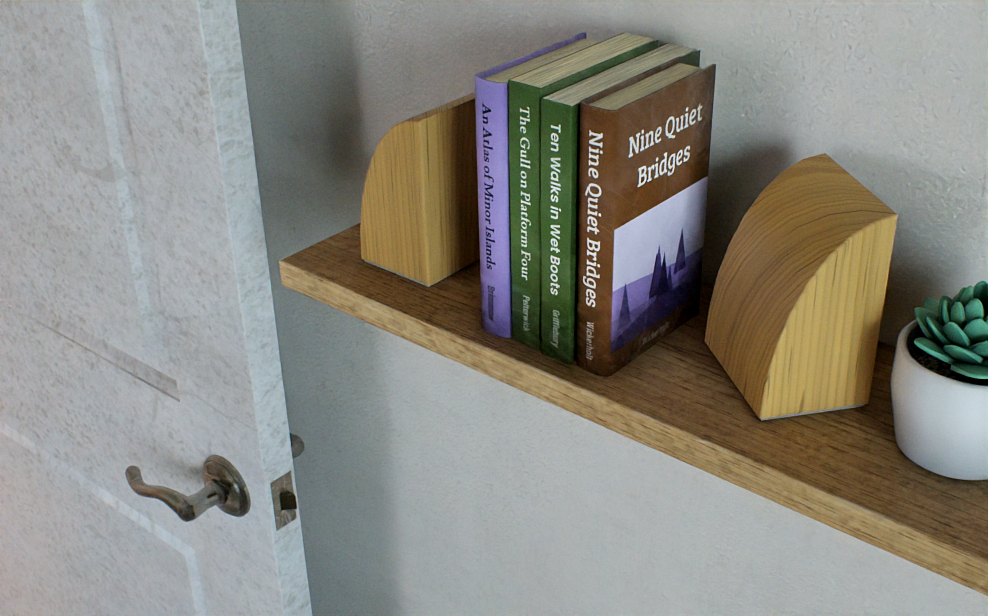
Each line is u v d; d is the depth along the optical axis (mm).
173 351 1154
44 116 1143
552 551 1129
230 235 1013
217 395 1132
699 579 1016
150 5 959
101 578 1502
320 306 1217
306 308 1234
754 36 785
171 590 1379
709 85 762
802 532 923
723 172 842
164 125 1013
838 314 705
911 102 734
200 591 1346
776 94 791
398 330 867
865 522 663
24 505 1577
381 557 1327
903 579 878
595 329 766
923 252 767
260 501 1158
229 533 1226
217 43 943
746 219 767
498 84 737
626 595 1085
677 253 798
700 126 769
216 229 1023
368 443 1257
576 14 871
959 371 645
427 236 867
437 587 1278
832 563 915
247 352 1069
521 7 901
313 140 1121
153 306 1166
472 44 947
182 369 1156
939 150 734
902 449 698
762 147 814
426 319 847
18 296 1355
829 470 691
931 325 664
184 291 1097
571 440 1052
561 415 1048
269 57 1116
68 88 1094
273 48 1107
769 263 731
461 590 1251
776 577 958
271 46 1107
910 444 687
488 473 1146
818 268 689
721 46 804
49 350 1335
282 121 1140
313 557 1425
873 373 777
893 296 793
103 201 1133
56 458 1466
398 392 1188
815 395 730
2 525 1661
